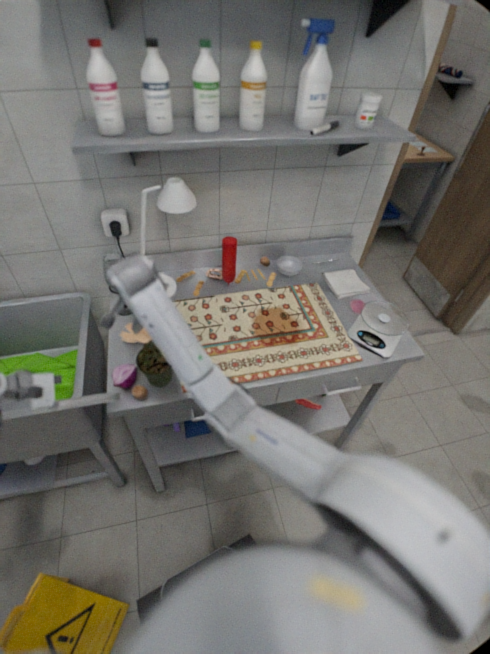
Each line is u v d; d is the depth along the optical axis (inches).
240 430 25.27
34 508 60.03
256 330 46.13
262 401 45.24
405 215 124.38
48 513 59.61
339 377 45.41
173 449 60.08
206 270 55.02
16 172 39.54
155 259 52.15
